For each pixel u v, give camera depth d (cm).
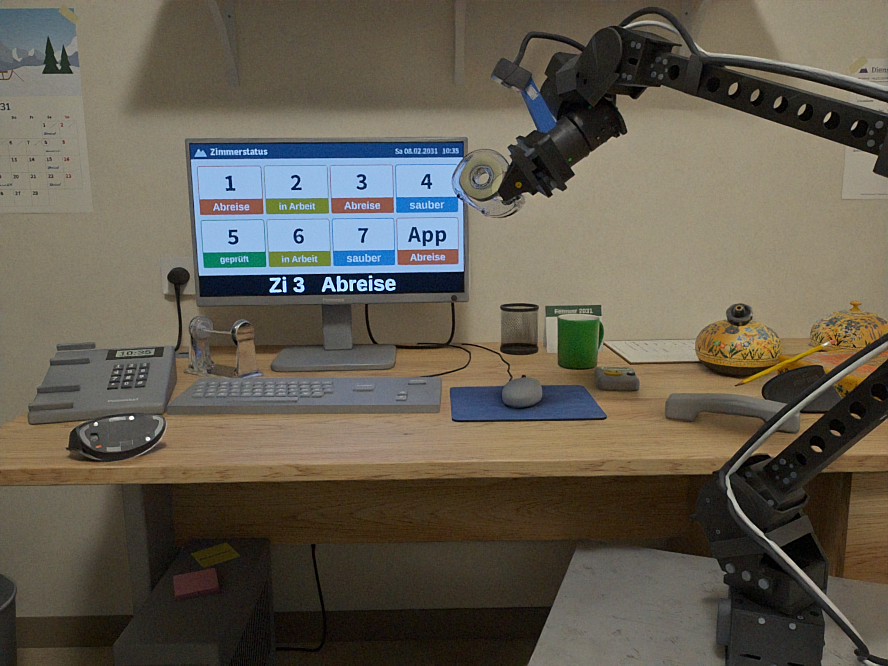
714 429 101.6
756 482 73.7
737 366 127.7
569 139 88.7
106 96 154.2
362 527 154.8
